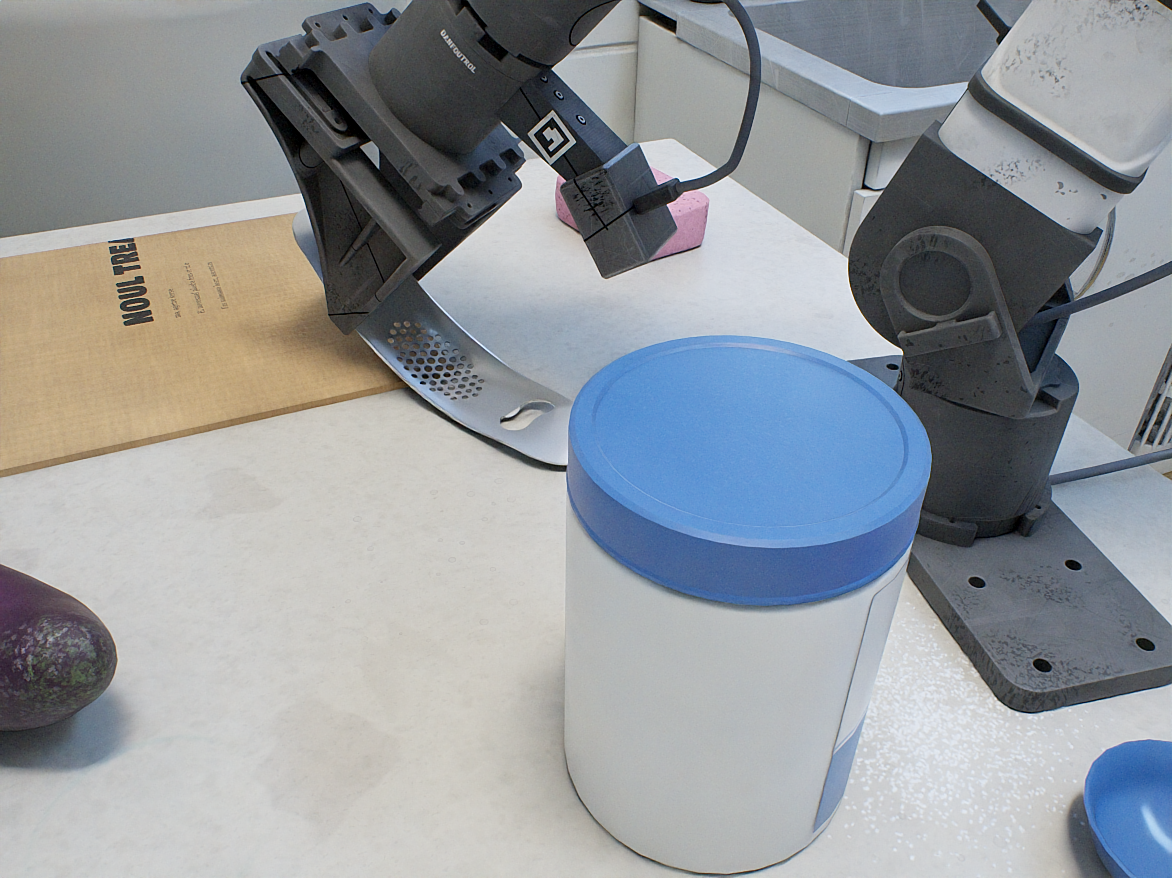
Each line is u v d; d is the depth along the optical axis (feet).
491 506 1.355
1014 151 0.995
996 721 1.088
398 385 1.572
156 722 1.063
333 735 1.055
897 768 1.036
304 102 1.312
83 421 1.468
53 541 1.282
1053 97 0.968
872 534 0.717
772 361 0.892
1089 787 0.944
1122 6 0.914
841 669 0.801
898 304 1.110
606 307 1.799
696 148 4.266
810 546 0.701
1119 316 4.376
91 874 0.927
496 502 1.362
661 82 4.401
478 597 1.219
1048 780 1.030
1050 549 1.257
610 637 0.816
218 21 2.182
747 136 1.270
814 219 3.639
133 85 2.159
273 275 1.841
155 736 1.049
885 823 0.987
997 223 1.038
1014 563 1.235
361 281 1.490
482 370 1.595
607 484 0.745
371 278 1.479
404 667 1.130
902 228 1.092
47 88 2.113
